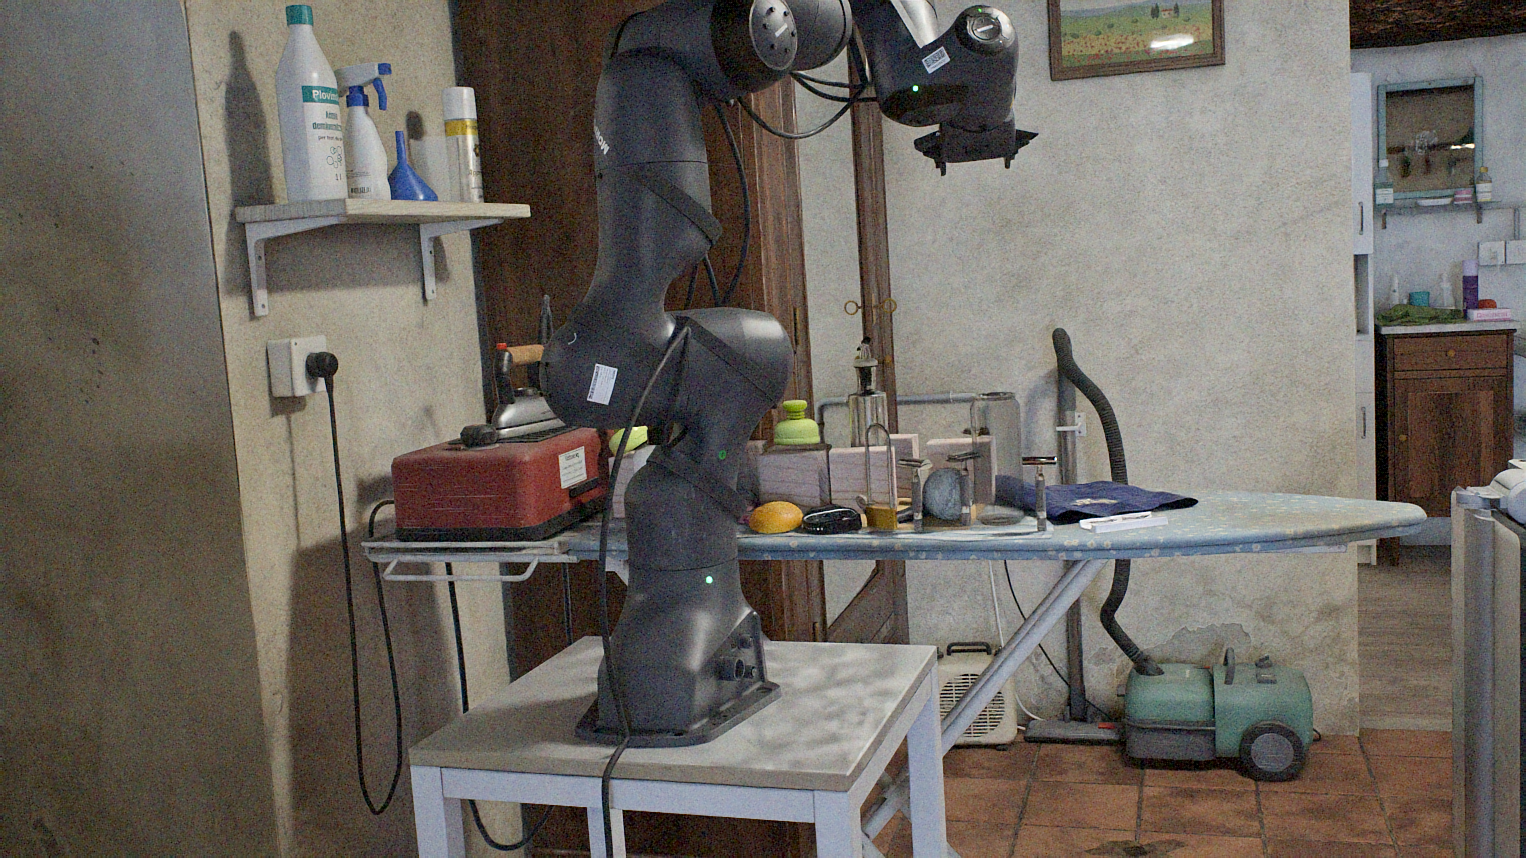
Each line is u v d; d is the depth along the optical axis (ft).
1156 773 10.585
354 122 6.763
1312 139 10.602
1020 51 11.113
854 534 6.038
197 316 6.310
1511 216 16.519
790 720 4.316
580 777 4.114
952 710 6.740
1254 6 10.587
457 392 8.303
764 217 8.023
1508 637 5.902
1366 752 10.744
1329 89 10.523
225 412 6.343
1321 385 10.822
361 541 7.298
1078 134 11.074
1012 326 11.420
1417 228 16.814
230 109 6.379
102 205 6.370
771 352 4.481
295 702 6.737
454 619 7.574
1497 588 6.038
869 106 10.788
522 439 6.842
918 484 5.957
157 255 6.324
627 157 4.298
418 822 4.303
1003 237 11.344
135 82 6.229
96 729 6.792
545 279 8.369
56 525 6.687
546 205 8.302
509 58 8.241
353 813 7.168
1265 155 10.710
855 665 4.842
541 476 6.510
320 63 6.351
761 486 6.575
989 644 11.397
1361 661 12.925
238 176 6.419
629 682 4.248
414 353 7.851
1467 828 6.468
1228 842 9.320
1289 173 10.680
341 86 6.775
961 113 5.791
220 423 6.359
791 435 6.883
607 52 4.674
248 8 6.525
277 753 6.594
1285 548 5.633
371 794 7.330
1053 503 6.098
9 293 6.587
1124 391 11.242
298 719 6.756
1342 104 10.512
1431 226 16.770
